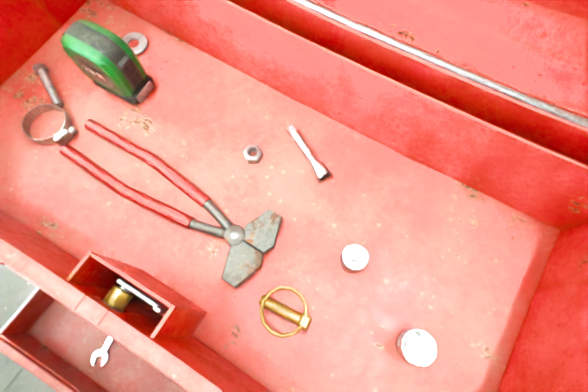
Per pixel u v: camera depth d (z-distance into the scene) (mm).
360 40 350
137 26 483
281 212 399
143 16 478
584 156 330
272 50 386
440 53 329
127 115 441
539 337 326
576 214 352
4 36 437
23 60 465
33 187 414
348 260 365
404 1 349
